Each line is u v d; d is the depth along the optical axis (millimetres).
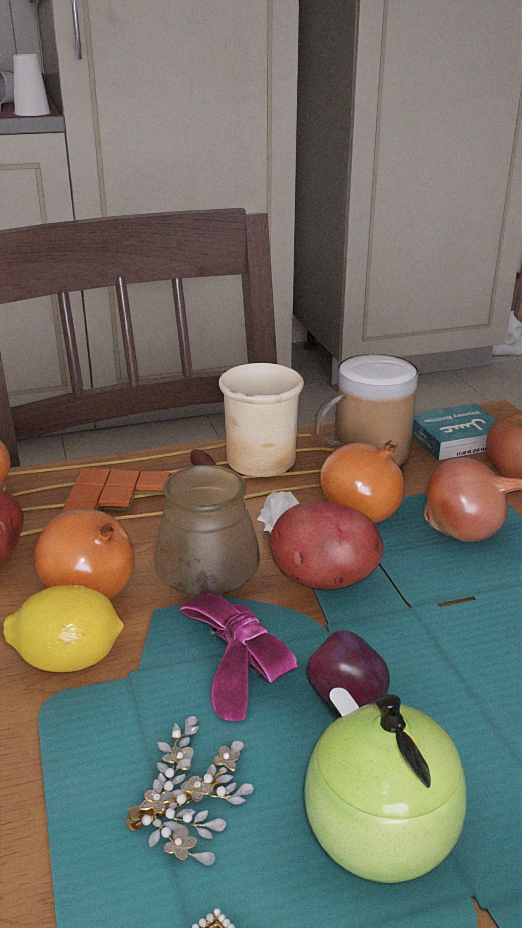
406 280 2650
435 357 2907
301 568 667
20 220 2145
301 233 2914
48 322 2291
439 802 435
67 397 1181
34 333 2294
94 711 580
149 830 499
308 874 474
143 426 2589
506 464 821
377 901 460
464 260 2675
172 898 462
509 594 690
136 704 586
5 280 1096
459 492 715
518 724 569
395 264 2613
